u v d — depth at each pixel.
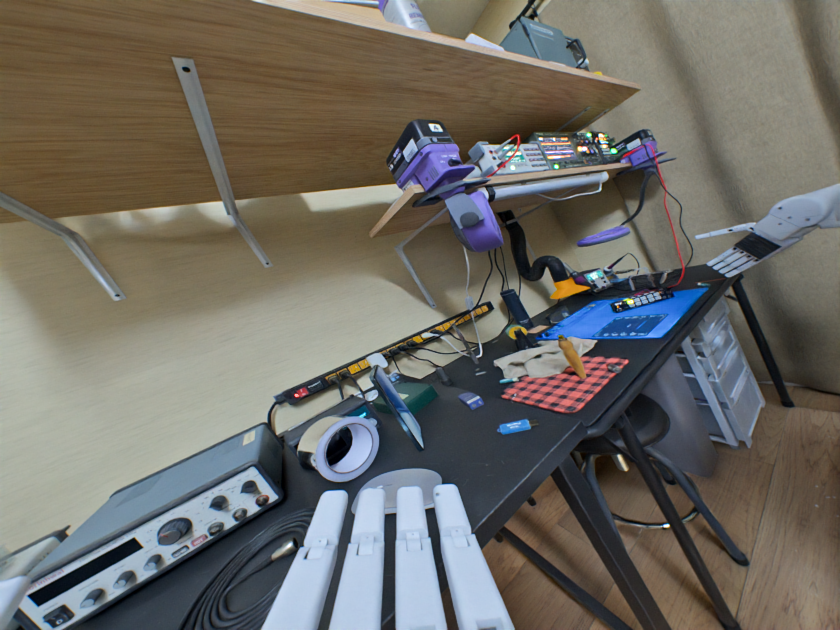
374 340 0.845
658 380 0.780
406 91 0.496
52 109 0.326
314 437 0.373
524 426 0.356
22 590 0.085
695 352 0.845
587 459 0.693
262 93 0.401
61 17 0.254
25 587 0.086
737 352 0.955
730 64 0.763
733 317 1.088
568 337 0.718
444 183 0.464
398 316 0.898
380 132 0.588
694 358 0.846
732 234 0.975
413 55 0.426
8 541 0.473
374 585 0.093
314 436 0.375
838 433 0.840
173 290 0.633
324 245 0.818
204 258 0.671
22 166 0.384
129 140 0.402
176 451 0.592
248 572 0.275
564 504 0.918
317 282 0.791
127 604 0.298
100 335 0.565
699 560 0.504
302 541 0.301
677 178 1.000
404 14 0.459
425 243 0.996
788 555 0.617
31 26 0.253
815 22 0.660
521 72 0.553
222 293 0.677
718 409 0.873
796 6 0.678
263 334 0.705
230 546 0.333
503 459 0.319
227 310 0.676
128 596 0.309
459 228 0.434
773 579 0.589
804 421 0.916
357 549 0.111
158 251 0.631
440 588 0.221
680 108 0.905
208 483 0.349
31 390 0.511
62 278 0.552
